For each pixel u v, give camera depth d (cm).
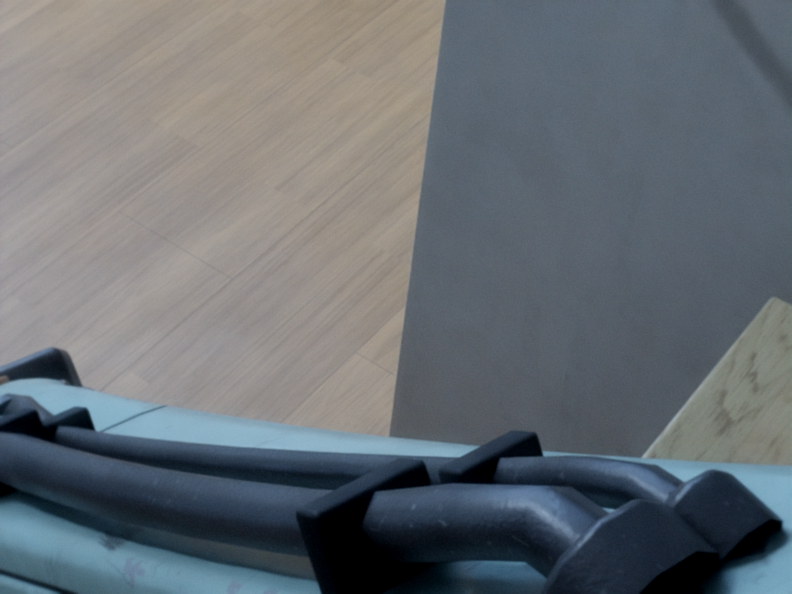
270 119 236.5
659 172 117.2
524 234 128.2
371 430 198.5
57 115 233.1
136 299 209.9
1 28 245.8
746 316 120.3
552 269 128.7
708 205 116.4
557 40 115.6
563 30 114.8
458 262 134.2
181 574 16.4
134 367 202.0
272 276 214.8
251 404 199.6
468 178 128.2
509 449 14.9
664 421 131.3
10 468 20.1
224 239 218.8
